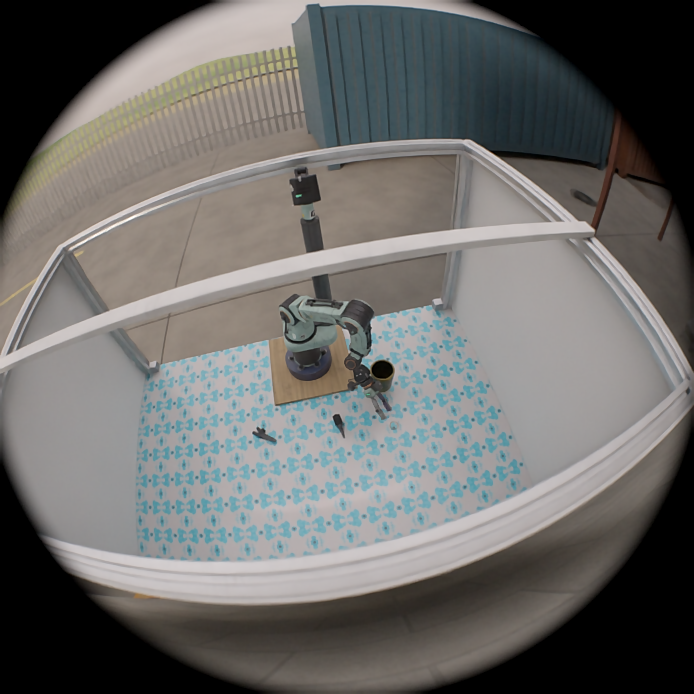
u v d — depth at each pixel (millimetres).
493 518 238
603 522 476
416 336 1308
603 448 253
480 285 1066
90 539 600
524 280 793
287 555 832
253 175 795
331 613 711
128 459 995
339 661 271
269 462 1037
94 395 891
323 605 916
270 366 1283
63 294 783
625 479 847
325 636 433
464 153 824
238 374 1273
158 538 853
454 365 1205
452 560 220
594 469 249
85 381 854
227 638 423
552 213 551
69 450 675
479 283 1070
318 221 843
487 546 222
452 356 1231
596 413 562
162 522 895
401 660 235
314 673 229
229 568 229
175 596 204
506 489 885
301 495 959
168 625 472
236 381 1253
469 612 363
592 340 558
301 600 209
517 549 852
